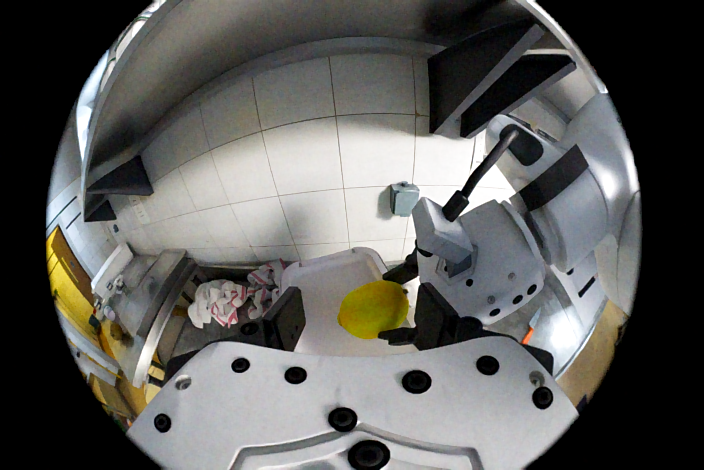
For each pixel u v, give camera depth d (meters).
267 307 0.585
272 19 0.092
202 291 0.524
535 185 0.052
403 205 0.432
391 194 0.449
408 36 0.165
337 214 0.517
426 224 0.086
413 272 0.194
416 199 0.419
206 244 0.619
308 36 0.169
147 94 0.089
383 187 0.459
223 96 0.280
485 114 0.235
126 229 0.586
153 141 0.301
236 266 0.655
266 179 0.445
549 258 0.057
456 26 0.086
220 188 0.455
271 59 0.211
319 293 0.268
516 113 0.251
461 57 0.145
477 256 0.098
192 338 0.437
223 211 0.511
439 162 0.401
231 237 0.586
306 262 0.308
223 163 0.404
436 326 0.066
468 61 0.136
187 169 0.400
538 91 0.072
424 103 0.307
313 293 0.269
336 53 0.232
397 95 0.303
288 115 0.339
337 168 0.428
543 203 0.050
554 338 0.210
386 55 0.239
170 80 0.109
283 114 0.336
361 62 0.256
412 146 0.381
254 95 0.296
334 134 0.373
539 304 0.364
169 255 0.590
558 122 0.182
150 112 0.154
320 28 0.146
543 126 0.231
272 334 0.065
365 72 0.272
